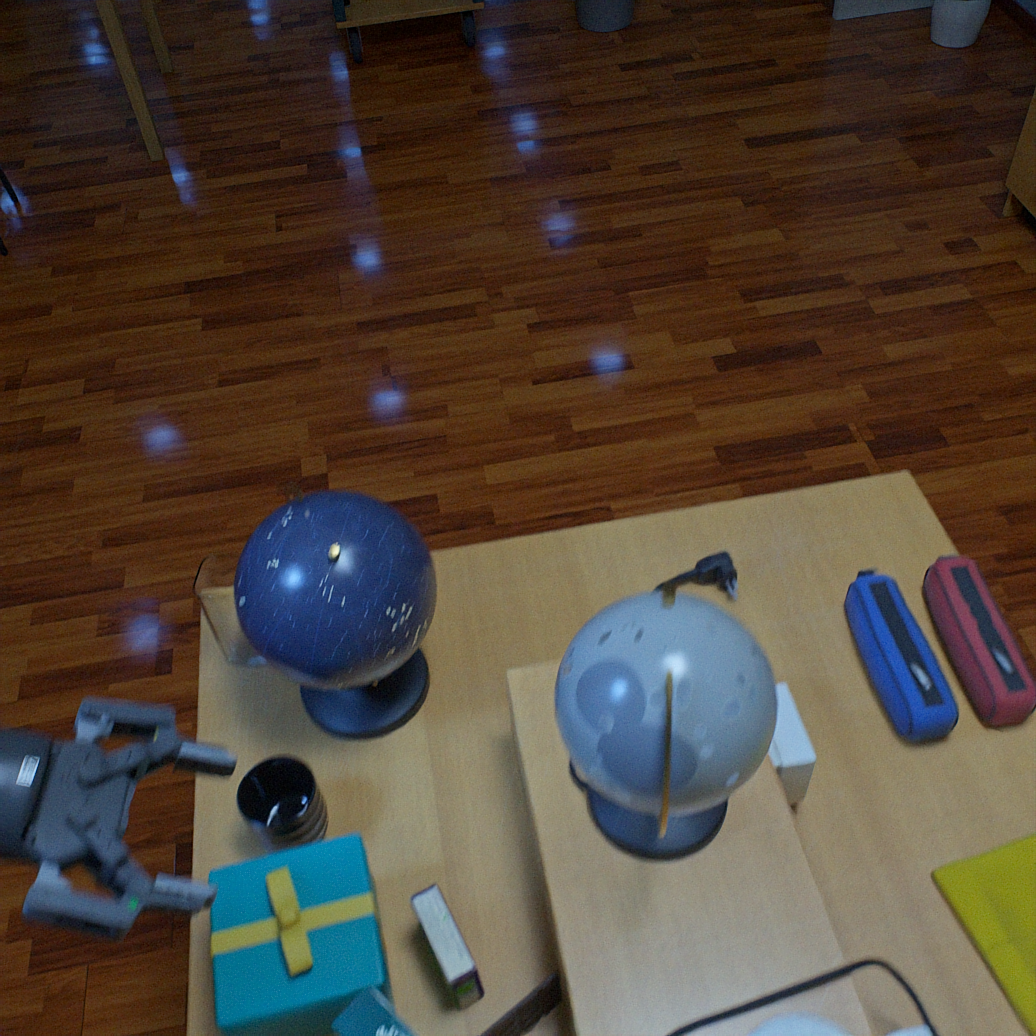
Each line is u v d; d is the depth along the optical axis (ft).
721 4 13.555
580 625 4.007
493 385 8.942
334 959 2.914
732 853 2.933
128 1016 5.714
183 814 6.490
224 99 12.766
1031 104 9.226
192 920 3.353
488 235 10.440
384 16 12.571
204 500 8.275
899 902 3.234
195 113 12.578
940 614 3.793
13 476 8.609
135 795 6.600
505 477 8.212
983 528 7.544
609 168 11.111
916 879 3.277
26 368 9.543
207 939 3.307
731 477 8.045
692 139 11.384
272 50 13.578
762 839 2.954
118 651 7.354
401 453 8.471
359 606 3.169
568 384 8.884
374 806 3.569
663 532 4.285
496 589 4.150
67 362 9.560
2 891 6.240
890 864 3.314
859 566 4.101
